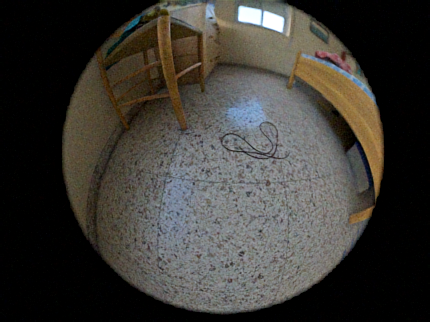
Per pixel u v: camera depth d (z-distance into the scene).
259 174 0.311
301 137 0.422
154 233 0.183
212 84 0.727
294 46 0.762
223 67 1.279
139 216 0.203
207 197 0.267
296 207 0.241
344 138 0.508
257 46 1.006
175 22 0.082
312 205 0.235
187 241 0.189
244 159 0.341
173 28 0.114
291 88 0.956
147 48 0.236
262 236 0.201
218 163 0.329
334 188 0.255
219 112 0.484
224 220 0.232
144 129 0.416
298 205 0.244
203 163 0.327
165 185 0.276
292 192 0.272
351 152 0.316
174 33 0.166
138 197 0.239
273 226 0.215
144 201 0.236
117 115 0.334
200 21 0.253
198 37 0.287
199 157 0.339
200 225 0.220
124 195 0.229
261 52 1.097
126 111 0.403
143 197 0.242
